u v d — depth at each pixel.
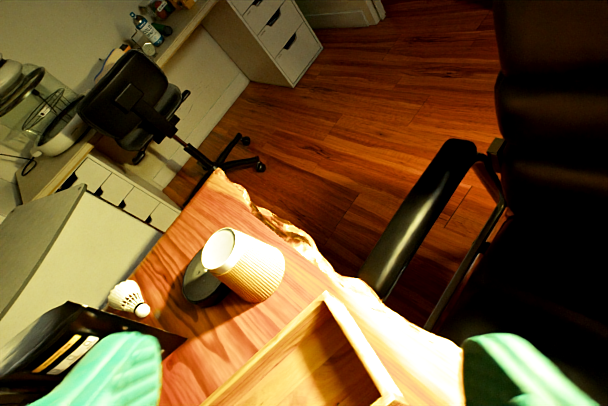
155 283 0.811
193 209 0.887
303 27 2.350
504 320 0.636
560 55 0.442
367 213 1.554
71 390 0.073
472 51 1.714
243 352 0.581
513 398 0.078
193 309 0.698
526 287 0.645
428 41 1.925
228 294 0.667
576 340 0.580
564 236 0.659
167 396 0.622
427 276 1.271
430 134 1.592
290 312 0.570
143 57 1.556
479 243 0.849
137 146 1.754
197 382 0.601
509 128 0.565
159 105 1.795
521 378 0.077
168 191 2.665
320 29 2.666
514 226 0.709
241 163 2.118
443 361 0.420
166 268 0.818
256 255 0.581
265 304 0.606
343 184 1.723
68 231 1.026
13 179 2.201
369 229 1.505
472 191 1.345
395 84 1.893
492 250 0.713
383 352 0.461
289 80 2.405
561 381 0.078
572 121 0.495
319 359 0.492
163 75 1.642
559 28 0.426
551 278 0.630
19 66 1.762
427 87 1.753
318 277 0.575
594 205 0.557
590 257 0.621
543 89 0.497
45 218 1.087
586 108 0.478
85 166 1.854
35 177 1.922
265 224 0.712
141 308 0.751
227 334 0.618
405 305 1.261
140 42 2.273
